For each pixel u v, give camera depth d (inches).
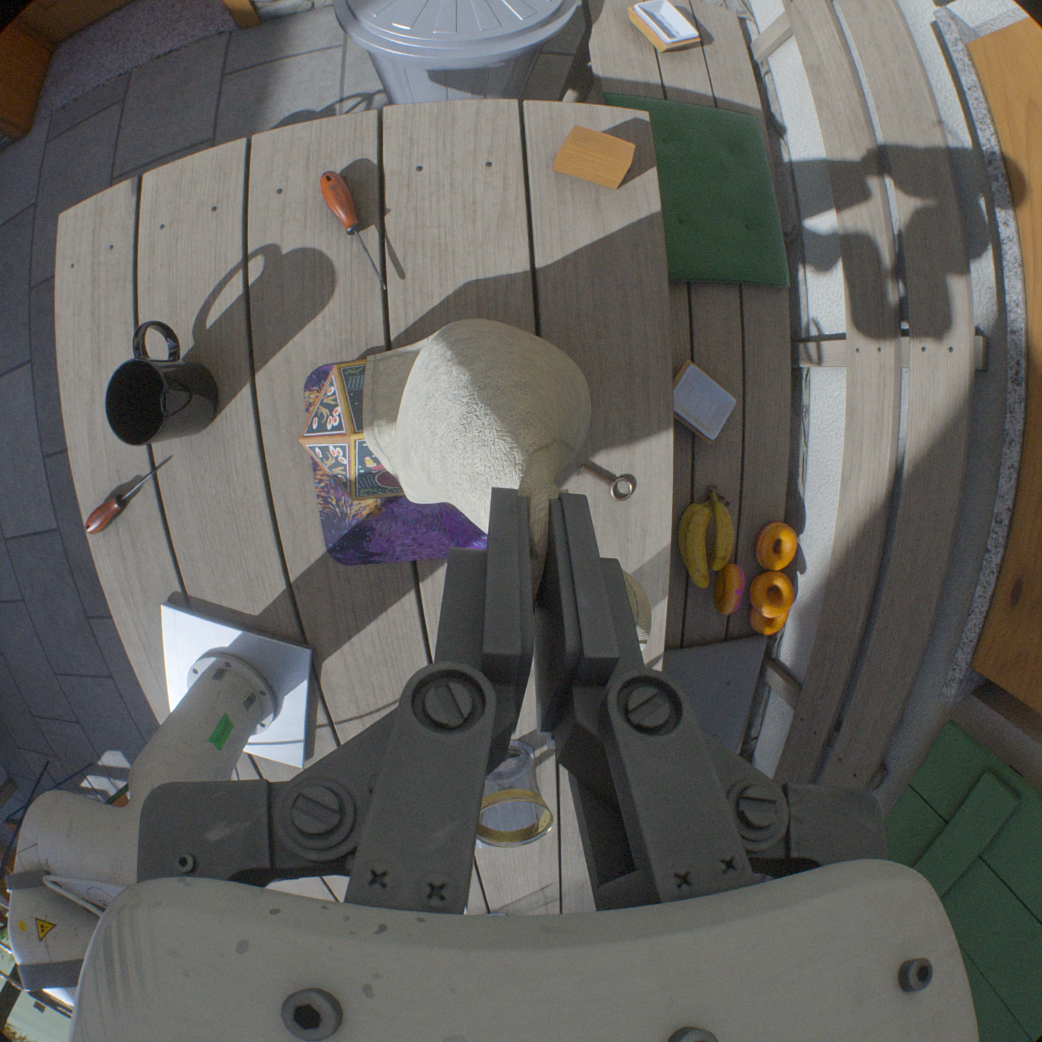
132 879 7.53
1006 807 11.13
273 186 13.08
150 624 17.59
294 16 26.62
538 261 15.63
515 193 14.64
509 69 22.58
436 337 9.82
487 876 25.91
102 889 6.93
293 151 12.71
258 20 25.21
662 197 23.84
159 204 12.19
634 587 4.92
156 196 12.02
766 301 28.04
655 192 15.15
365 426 11.28
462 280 15.50
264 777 21.08
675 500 31.66
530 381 5.96
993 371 14.80
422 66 20.44
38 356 33.96
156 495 16.02
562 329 16.55
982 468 16.69
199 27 23.88
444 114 13.14
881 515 23.41
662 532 19.66
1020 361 11.63
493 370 6.15
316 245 14.23
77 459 14.72
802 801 2.03
